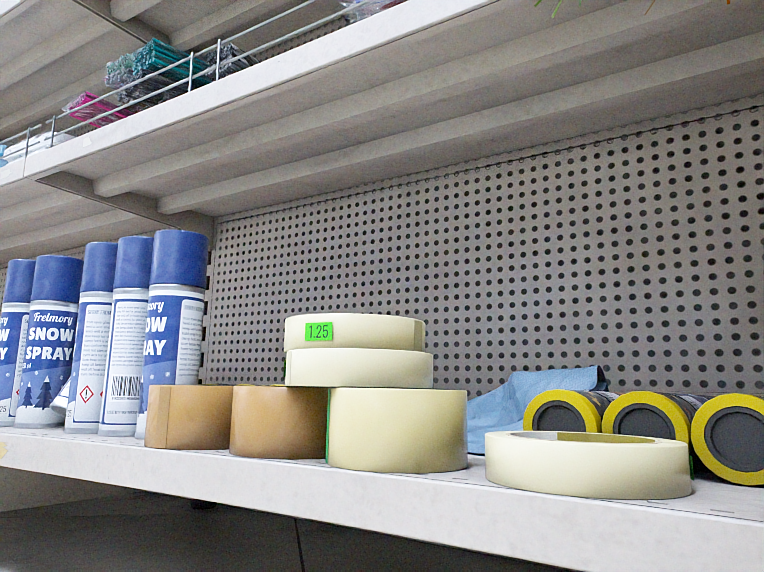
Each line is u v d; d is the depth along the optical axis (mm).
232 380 1103
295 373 402
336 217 1018
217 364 1133
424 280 897
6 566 760
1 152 1163
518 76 649
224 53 887
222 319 1146
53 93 1398
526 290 801
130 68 927
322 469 372
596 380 517
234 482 413
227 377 1112
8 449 597
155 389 483
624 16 527
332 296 996
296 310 1038
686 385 739
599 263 752
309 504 373
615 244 813
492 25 561
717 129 764
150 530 949
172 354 563
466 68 613
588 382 523
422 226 914
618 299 799
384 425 358
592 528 277
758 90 674
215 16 1081
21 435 588
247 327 1102
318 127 732
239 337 1110
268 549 845
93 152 822
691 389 673
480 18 551
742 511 266
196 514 1070
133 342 593
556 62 580
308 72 601
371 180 975
